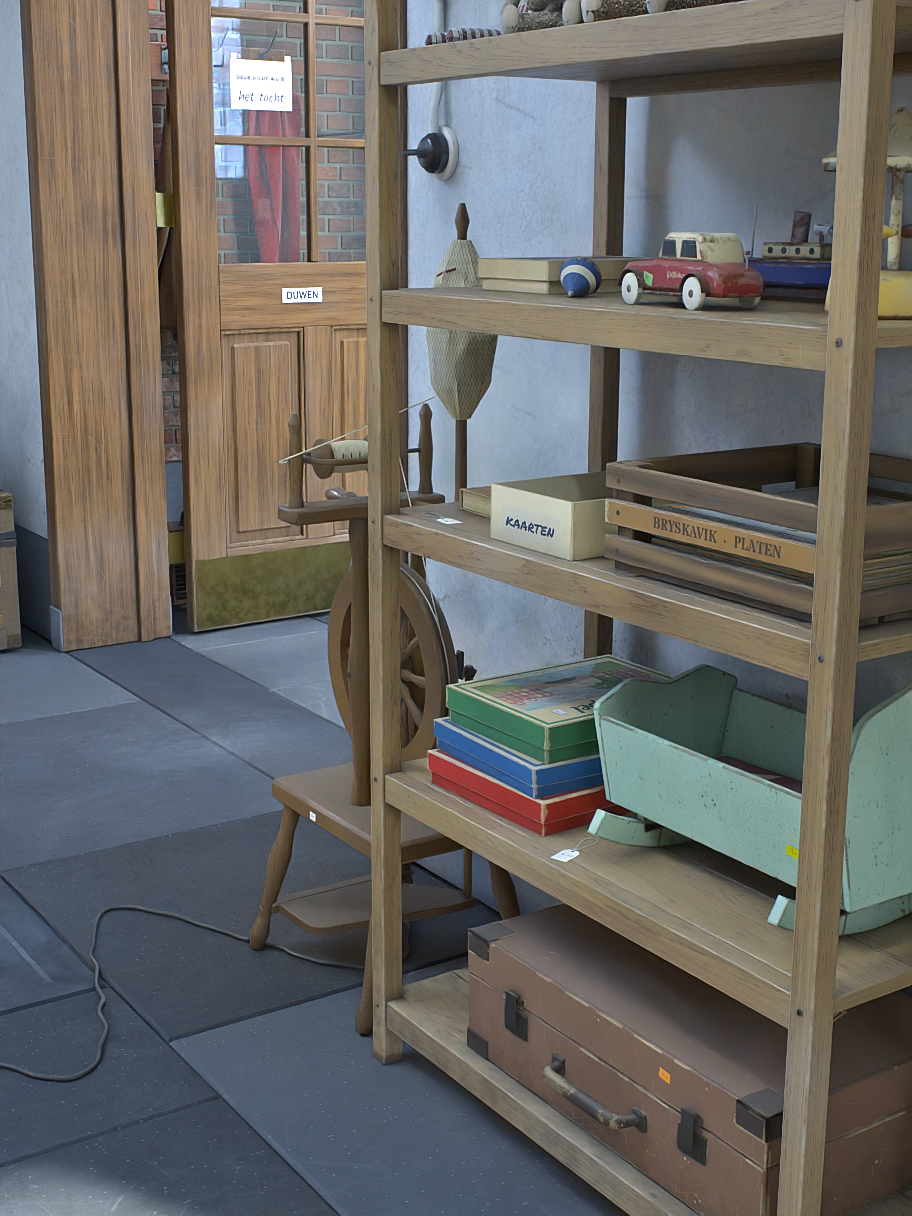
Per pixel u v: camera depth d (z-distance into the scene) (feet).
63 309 14.193
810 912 5.181
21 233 14.460
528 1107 6.743
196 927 9.191
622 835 6.387
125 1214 6.556
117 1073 7.630
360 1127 7.194
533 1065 6.815
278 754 12.105
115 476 14.765
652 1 5.574
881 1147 6.021
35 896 9.593
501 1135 7.136
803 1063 5.296
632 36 5.369
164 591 15.260
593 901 6.168
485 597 9.066
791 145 6.749
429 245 9.082
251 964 8.743
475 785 6.971
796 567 5.223
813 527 5.139
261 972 8.651
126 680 13.977
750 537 5.381
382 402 6.986
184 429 15.016
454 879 9.732
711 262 5.572
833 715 5.006
